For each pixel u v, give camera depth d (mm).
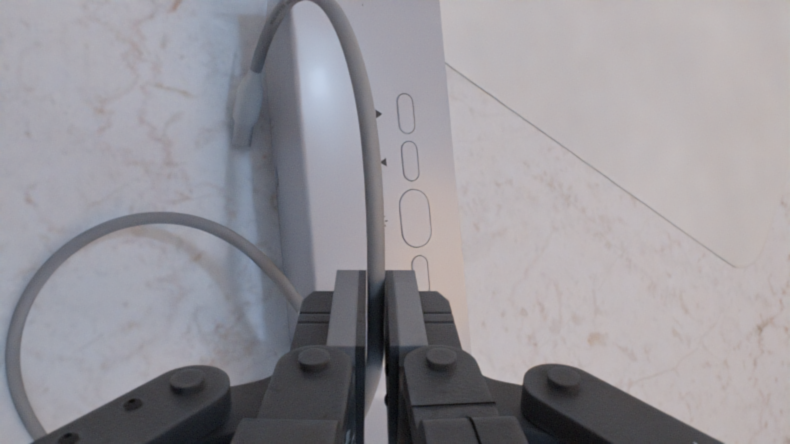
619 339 283
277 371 94
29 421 187
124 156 204
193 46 214
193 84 214
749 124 319
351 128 187
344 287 126
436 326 119
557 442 88
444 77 200
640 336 288
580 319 275
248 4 222
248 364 218
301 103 181
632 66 289
